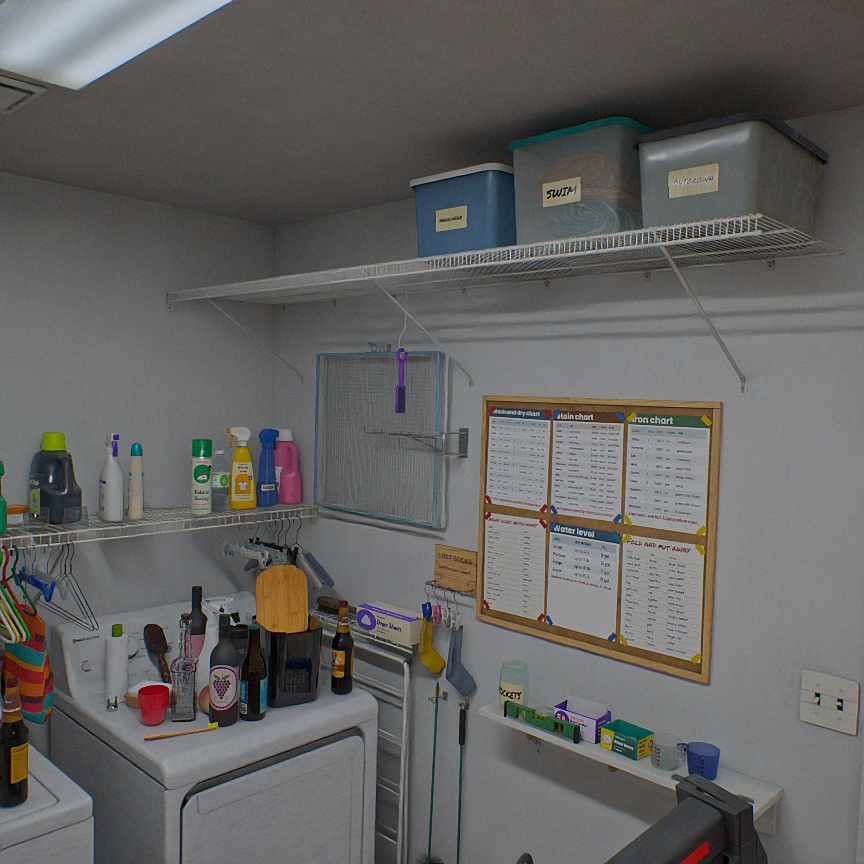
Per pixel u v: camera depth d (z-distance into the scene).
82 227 2.574
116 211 2.650
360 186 2.455
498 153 2.079
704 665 1.898
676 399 1.958
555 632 2.201
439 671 2.494
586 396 2.135
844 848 1.702
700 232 1.558
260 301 3.022
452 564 2.456
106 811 2.166
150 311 2.753
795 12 1.278
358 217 2.759
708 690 1.909
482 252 1.807
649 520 2.000
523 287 2.275
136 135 2.011
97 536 2.660
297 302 2.988
